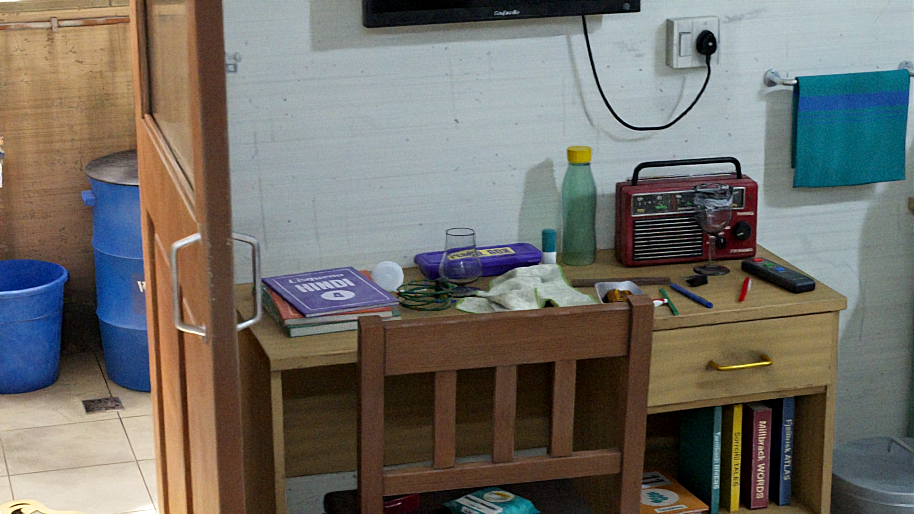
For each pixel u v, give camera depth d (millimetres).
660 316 3254
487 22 3468
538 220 3598
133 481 4542
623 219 3507
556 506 3254
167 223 2941
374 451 2861
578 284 3422
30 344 5080
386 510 3212
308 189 3454
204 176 2469
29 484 4529
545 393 3671
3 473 4595
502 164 3548
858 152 3669
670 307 3288
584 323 2859
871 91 3646
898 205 3811
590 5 3425
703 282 3415
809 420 3480
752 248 3561
